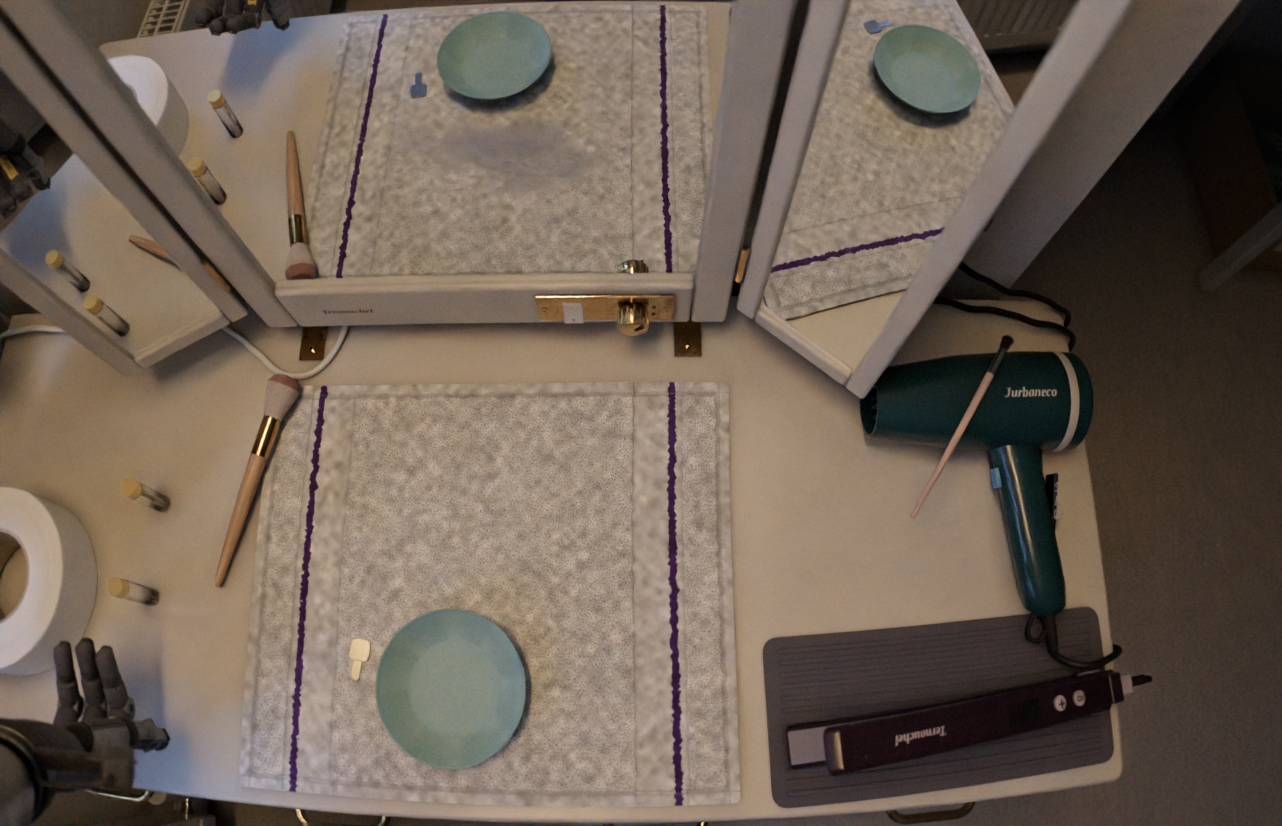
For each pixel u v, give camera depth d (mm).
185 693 602
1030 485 634
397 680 602
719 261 586
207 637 618
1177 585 1415
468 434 677
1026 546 629
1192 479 1485
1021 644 635
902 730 530
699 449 679
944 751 534
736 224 540
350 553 642
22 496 595
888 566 656
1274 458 1504
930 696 619
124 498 652
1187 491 1476
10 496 594
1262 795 1283
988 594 650
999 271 725
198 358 697
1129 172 1719
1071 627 640
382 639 621
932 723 537
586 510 660
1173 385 1549
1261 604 1404
